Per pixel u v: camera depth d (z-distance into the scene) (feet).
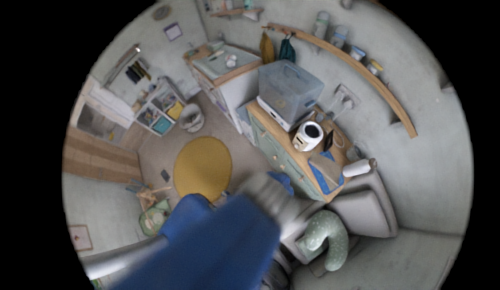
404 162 1.141
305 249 2.816
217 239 0.194
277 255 3.308
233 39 2.120
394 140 1.175
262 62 2.240
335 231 2.542
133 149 5.158
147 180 4.820
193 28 1.586
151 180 4.822
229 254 0.184
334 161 2.118
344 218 2.716
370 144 1.762
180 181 4.808
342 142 2.189
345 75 1.224
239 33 1.739
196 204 0.976
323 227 2.291
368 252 2.055
